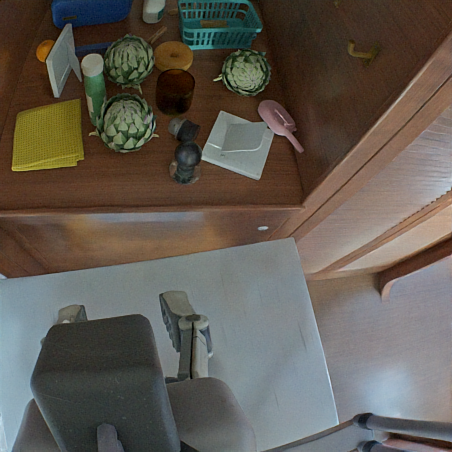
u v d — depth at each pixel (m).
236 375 0.556
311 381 0.575
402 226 0.980
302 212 0.756
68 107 0.695
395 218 0.902
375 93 0.483
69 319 0.141
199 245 0.927
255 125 0.726
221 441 0.061
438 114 0.448
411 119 0.463
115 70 0.650
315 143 0.689
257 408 0.541
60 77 0.693
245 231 0.859
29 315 0.514
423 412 1.509
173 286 0.589
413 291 1.756
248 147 0.701
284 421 0.540
